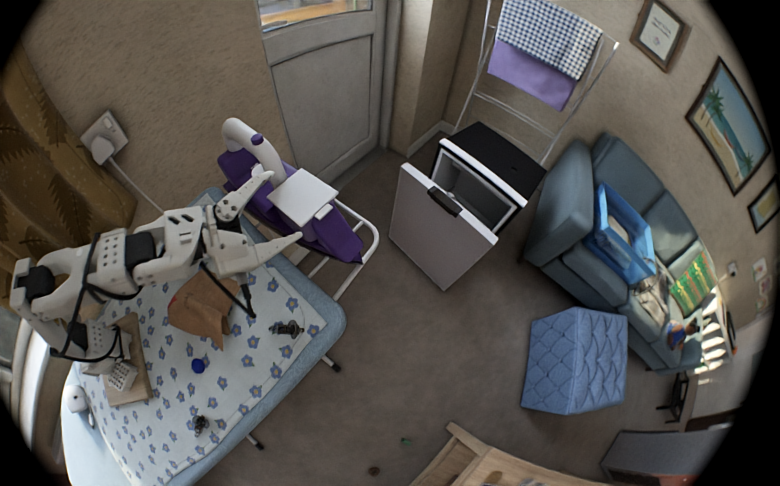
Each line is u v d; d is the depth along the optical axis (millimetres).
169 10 173
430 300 1153
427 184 800
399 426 830
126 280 107
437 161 997
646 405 584
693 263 490
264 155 255
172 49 243
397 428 825
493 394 893
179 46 251
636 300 688
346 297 1150
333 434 798
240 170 339
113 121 207
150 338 224
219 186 577
